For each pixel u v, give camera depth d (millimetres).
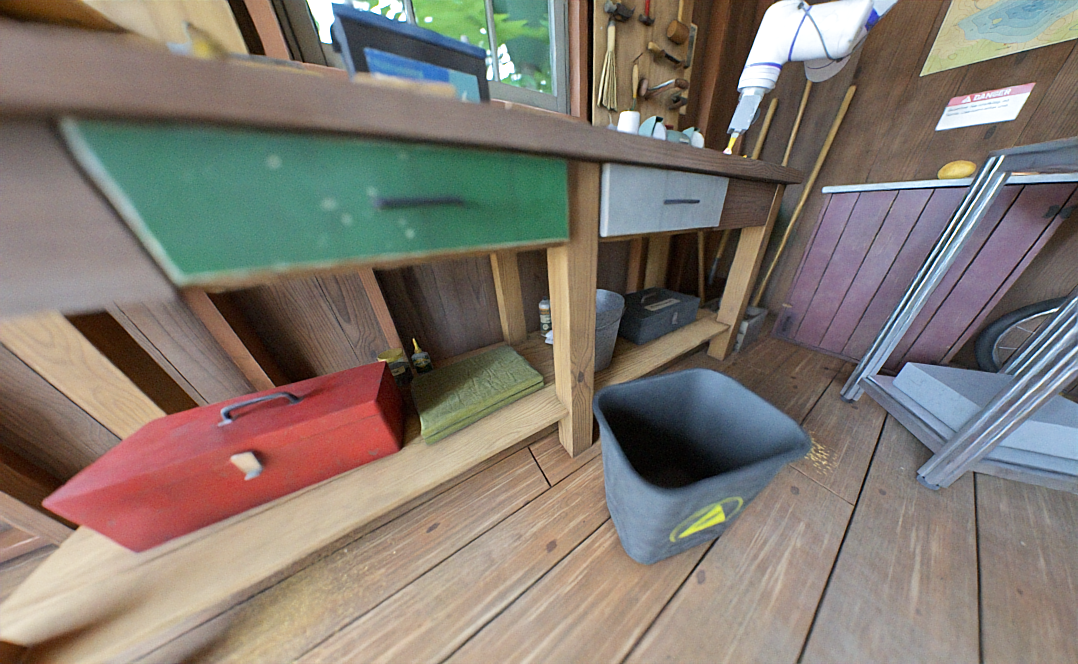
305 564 566
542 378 789
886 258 1041
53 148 179
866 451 774
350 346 908
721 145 1667
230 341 670
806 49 590
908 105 1092
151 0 430
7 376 537
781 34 599
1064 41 788
